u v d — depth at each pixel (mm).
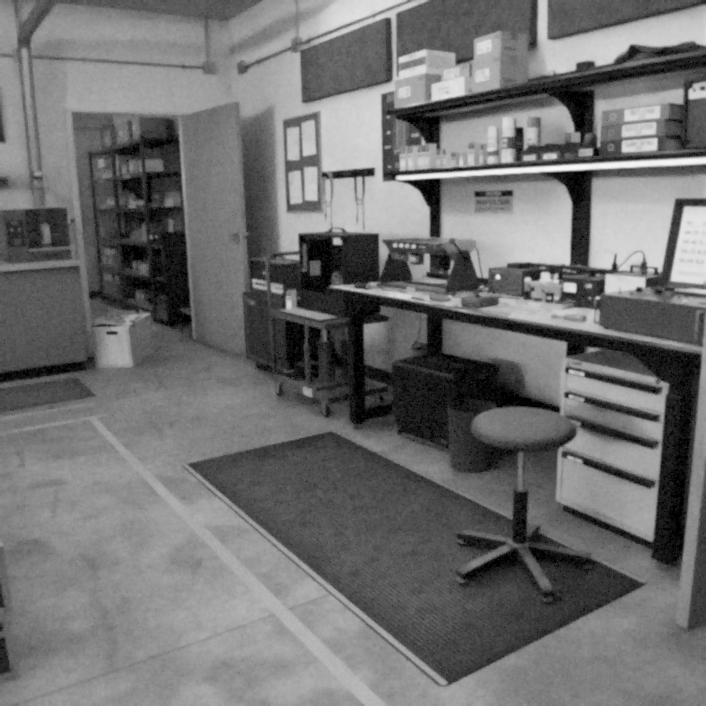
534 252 3603
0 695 1820
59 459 3586
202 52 6159
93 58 5677
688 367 2220
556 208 3442
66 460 3570
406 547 2587
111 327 5568
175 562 2522
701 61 2421
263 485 3192
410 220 4429
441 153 3604
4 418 4313
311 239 4478
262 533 2724
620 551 2514
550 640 2016
